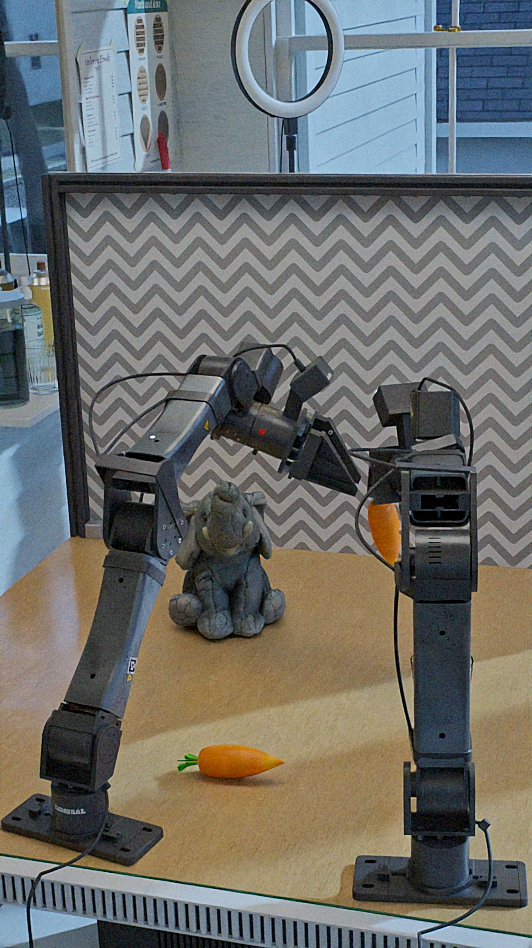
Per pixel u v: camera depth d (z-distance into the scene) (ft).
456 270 7.844
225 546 7.326
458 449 5.848
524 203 7.629
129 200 8.273
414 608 5.099
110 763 5.778
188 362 8.475
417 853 5.352
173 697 6.941
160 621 7.756
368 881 5.436
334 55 12.283
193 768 6.318
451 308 7.917
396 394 6.322
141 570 5.888
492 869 5.247
